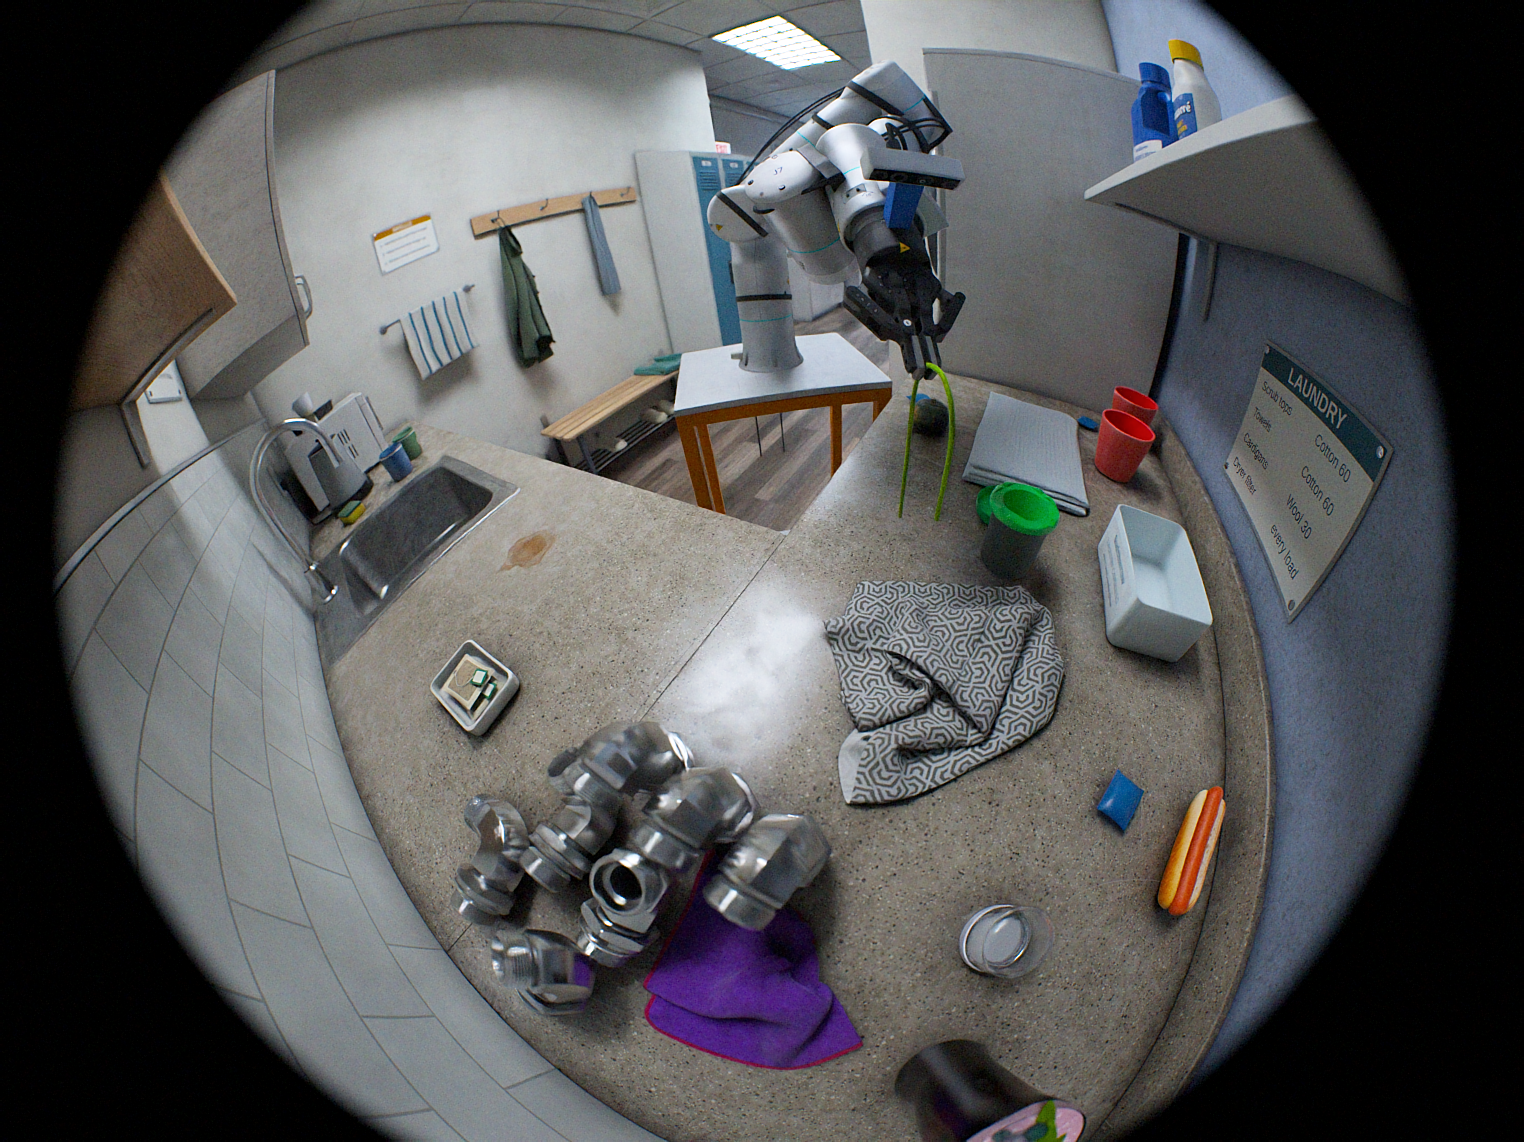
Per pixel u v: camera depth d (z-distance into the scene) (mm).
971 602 400
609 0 672
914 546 475
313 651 413
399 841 238
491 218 1316
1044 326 676
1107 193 303
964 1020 120
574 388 2211
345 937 81
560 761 278
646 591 474
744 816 248
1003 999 124
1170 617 261
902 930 193
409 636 452
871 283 332
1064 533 454
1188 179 109
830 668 374
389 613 491
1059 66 232
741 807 231
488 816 243
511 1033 110
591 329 2152
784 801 287
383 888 172
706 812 200
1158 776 211
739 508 2046
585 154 1527
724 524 546
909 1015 136
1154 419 584
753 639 409
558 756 279
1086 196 398
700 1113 76
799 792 291
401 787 286
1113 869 171
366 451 980
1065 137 358
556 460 2272
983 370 832
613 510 603
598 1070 102
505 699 365
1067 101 290
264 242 213
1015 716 292
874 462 614
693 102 1842
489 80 801
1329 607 95
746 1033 139
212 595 177
